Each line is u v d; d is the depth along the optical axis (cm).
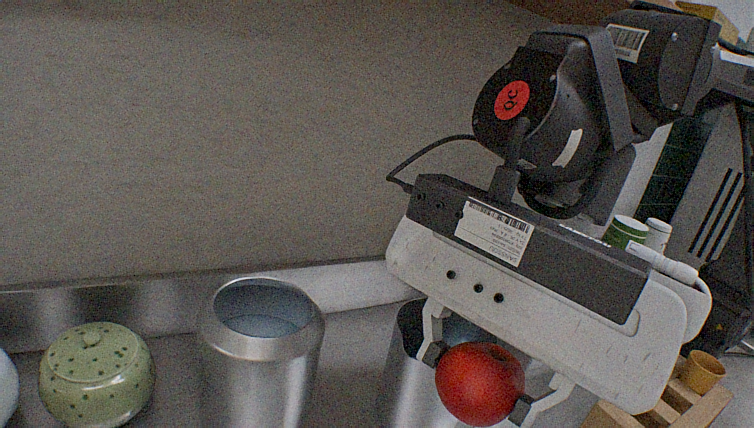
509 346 56.5
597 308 17.6
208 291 46.6
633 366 21.6
